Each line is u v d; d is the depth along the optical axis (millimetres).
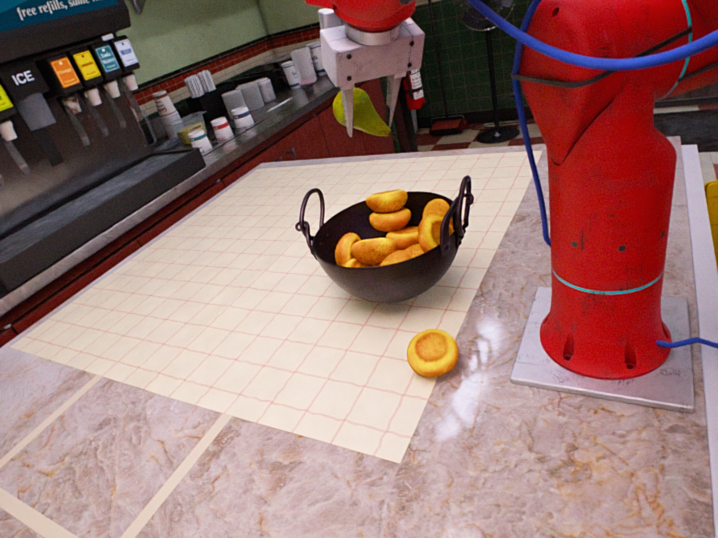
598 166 449
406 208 897
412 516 501
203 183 1691
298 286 951
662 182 454
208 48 2562
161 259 1233
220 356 820
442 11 3685
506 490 500
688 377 545
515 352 661
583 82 392
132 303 1067
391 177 1313
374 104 2721
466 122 4049
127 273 1213
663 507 446
